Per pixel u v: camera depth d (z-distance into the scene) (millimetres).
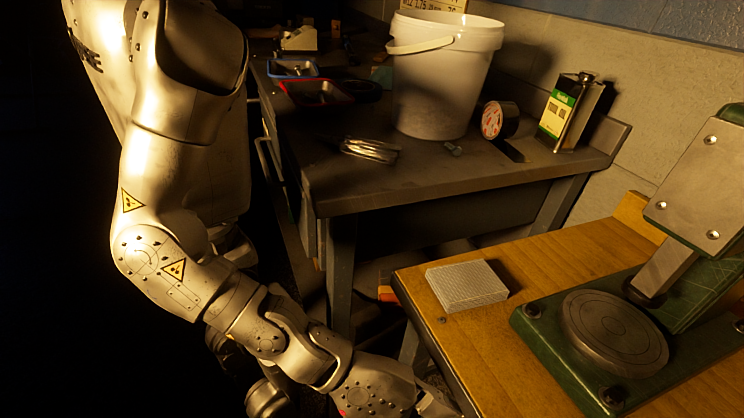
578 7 673
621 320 393
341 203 460
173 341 1222
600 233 613
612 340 370
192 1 273
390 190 483
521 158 603
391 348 1032
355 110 725
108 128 2508
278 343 330
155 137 273
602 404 329
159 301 314
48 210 1727
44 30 4477
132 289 1386
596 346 362
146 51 247
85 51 320
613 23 620
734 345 397
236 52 283
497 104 618
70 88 3072
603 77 652
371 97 764
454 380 378
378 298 1177
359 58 1109
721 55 495
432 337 412
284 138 609
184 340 1228
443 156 584
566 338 385
